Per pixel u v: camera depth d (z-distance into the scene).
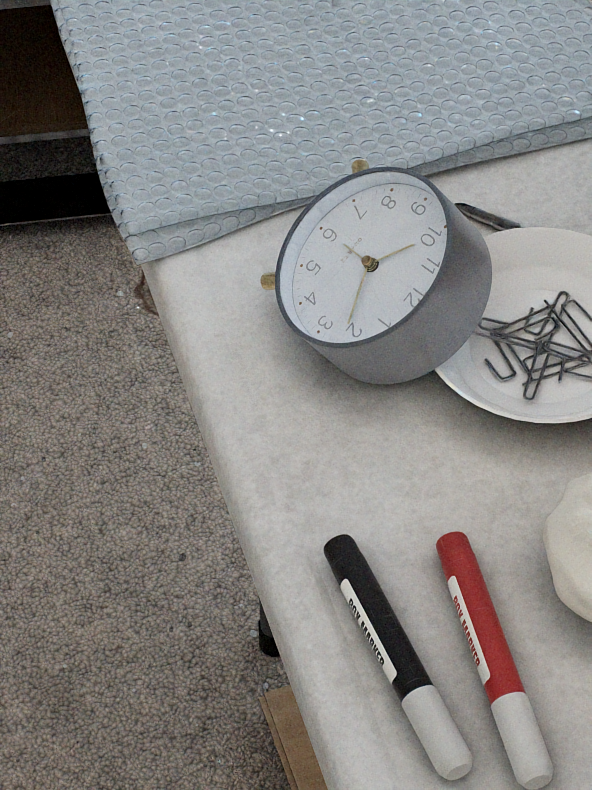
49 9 2.023
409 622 0.920
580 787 0.868
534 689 0.898
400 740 0.884
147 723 1.720
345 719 0.891
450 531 0.949
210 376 1.008
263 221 1.070
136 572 1.812
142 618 1.783
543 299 1.025
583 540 0.886
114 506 1.855
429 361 0.970
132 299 2.003
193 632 1.773
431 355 0.967
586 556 0.885
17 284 2.019
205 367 1.012
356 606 0.910
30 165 2.117
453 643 0.913
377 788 0.870
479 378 0.995
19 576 1.813
